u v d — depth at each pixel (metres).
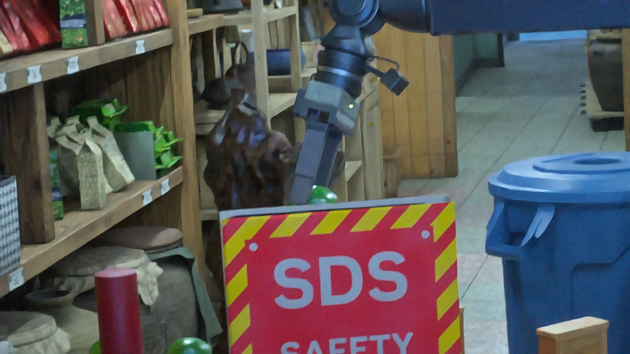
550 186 3.976
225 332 4.942
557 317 4.012
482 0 1.953
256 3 5.337
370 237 1.736
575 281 3.985
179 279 4.361
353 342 1.751
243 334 1.736
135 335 1.970
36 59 3.490
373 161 7.319
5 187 3.136
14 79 3.238
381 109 8.999
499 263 6.563
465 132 10.977
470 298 5.962
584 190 3.930
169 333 4.342
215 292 5.613
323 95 1.973
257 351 1.740
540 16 1.936
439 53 8.898
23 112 3.409
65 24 3.785
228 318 1.733
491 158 9.638
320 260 1.734
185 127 4.563
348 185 7.142
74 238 3.588
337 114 1.972
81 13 3.781
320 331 1.745
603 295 3.972
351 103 2.022
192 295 4.399
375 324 1.751
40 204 3.435
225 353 4.900
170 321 4.336
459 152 9.985
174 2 4.511
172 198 4.601
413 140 8.996
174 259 4.420
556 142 10.194
